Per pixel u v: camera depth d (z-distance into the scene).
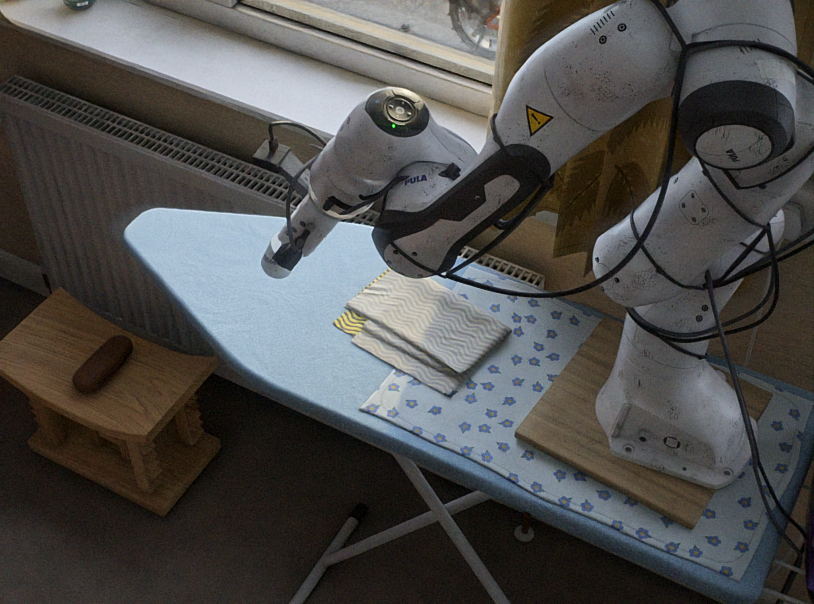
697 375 1.539
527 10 1.610
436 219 1.266
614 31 1.096
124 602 2.417
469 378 1.709
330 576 2.469
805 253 1.783
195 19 2.318
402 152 1.312
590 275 2.036
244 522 2.557
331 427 2.744
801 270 1.808
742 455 1.591
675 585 2.470
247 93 2.150
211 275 1.848
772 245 1.321
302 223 1.458
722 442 1.546
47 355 2.506
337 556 2.409
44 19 2.307
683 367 1.503
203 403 2.786
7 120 2.427
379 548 2.518
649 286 1.341
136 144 2.277
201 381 2.441
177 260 1.870
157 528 2.542
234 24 2.270
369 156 1.318
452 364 1.707
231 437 2.718
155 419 2.351
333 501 2.600
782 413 1.674
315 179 1.410
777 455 1.622
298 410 2.602
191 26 2.300
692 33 1.105
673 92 1.151
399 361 1.726
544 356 1.742
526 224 2.032
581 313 1.804
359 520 2.544
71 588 2.437
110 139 2.294
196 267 1.860
